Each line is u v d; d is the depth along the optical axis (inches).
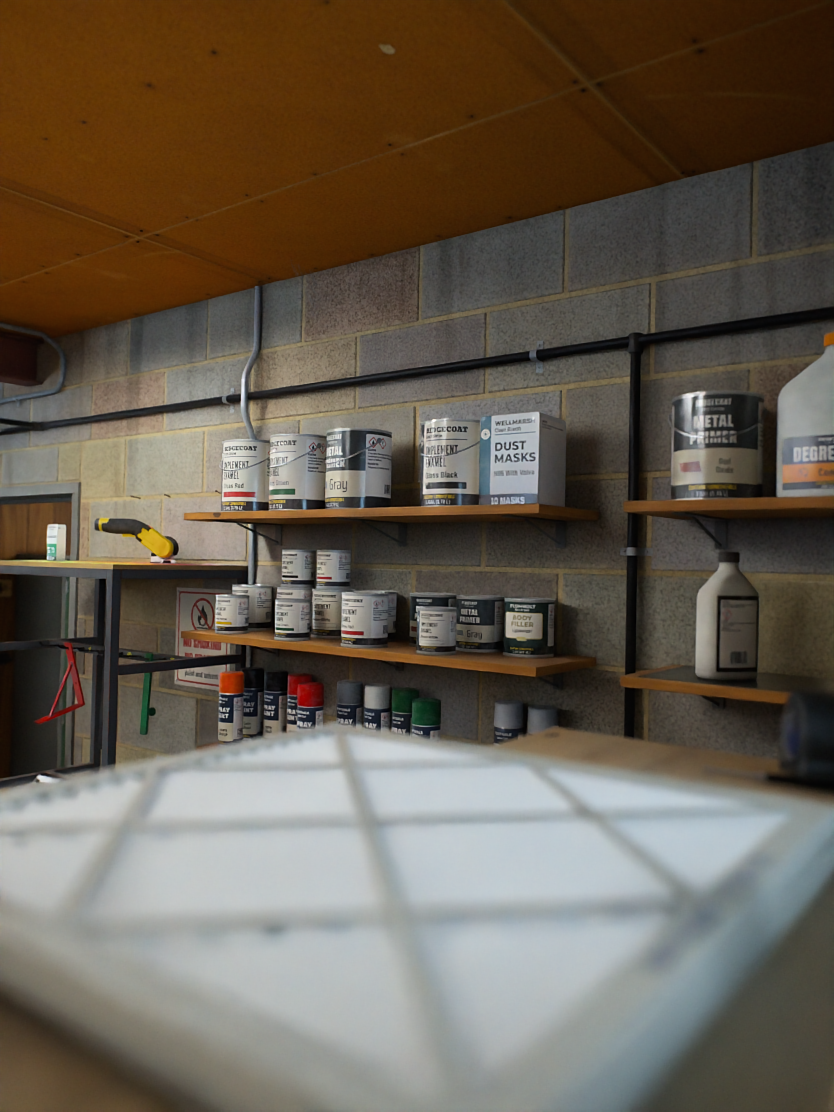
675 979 14.58
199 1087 12.50
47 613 178.72
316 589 85.78
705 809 24.91
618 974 14.69
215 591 102.84
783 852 21.22
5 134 64.84
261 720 95.04
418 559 84.96
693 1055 14.98
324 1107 11.11
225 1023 12.87
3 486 133.55
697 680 59.15
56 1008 15.61
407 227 81.19
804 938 19.85
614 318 73.19
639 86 56.51
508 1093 11.32
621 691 71.93
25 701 182.92
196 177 71.48
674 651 69.30
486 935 16.72
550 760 30.65
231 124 62.61
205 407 104.90
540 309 77.48
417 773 28.81
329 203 76.11
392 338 87.67
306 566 89.41
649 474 71.12
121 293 103.55
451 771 29.84
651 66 54.22
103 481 117.33
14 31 52.02
